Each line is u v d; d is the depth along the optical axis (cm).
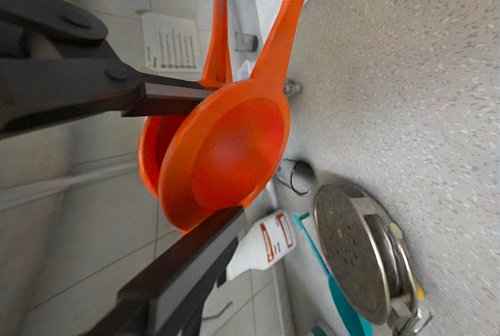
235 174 11.5
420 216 17.0
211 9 63.1
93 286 34.1
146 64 47.3
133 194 38.5
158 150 9.8
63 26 5.3
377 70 18.7
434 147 15.4
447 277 16.4
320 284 31.4
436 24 14.8
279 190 42.8
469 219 14.6
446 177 15.1
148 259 37.1
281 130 12.1
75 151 37.3
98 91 5.1
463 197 14.6
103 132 39.6
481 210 14.0
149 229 38.1
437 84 14.8
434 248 16.6
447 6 14.3
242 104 11.0
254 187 11.1
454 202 15.0
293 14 9.5
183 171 6.6
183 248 6.2
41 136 31.0
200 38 57.2
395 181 18.3
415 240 17.7
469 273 15.3
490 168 13.3
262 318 42.7
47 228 32.6
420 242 17.4
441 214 15.7
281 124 11.9
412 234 17.8
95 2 47.5
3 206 26.0
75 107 6.1
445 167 15.0
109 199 37.0
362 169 21.4
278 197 43.6
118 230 36.5
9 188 27.1
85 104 5.9
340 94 23.3
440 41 14.6
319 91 27.0
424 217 16.7
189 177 6.9
